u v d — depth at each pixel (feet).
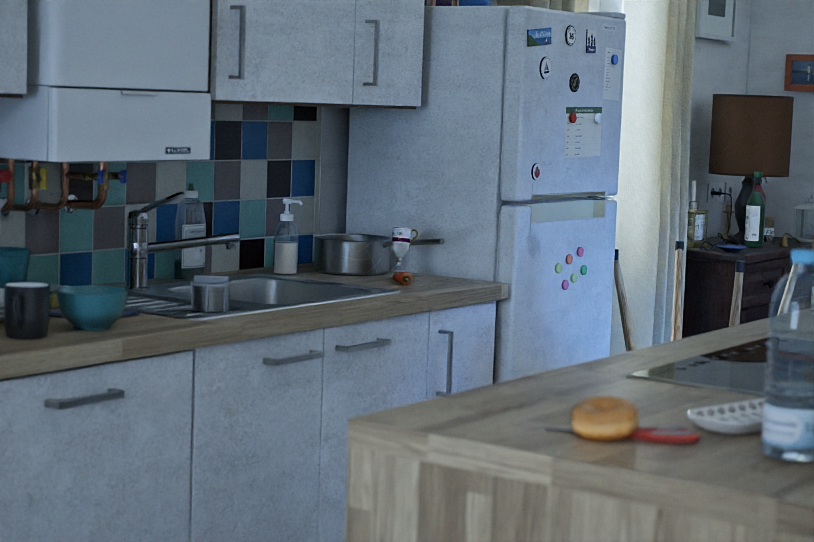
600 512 6.502
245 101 11.469
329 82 12.156
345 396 11.335
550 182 13.355
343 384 11.302
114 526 9.520
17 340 9.126
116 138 10.216
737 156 19.590
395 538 7.132
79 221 11.666
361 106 12.631
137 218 11.459
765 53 21.423
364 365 11.492
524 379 8.443
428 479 7.001
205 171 12.746
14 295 9.042
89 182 11.712
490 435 6.988
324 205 14.104
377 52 12.434
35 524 8.992
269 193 13.435
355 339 11.371
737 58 21.271
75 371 9.136
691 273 18.883
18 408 8.805
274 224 13.528
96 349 9.168
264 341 10.525
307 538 11.121
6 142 10.041
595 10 18.515
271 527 10.774
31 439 8.906
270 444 10.680
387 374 11.745
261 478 10.635
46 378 8.956
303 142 13.749
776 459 6.713
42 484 9.007
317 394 11.060
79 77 9.904
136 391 9.566
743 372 8.850
